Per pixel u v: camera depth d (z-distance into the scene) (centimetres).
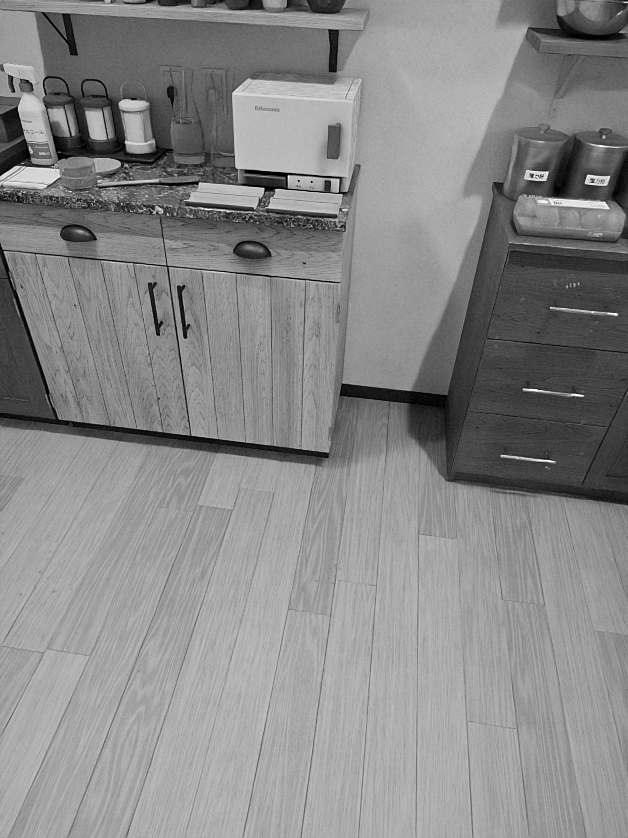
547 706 145.6
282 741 137.5
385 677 149.9
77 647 153.4
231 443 211.9
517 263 147.8
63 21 165.4
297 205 150.6
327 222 146.0
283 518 188.2
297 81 156.0
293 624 160.2
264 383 184.3
